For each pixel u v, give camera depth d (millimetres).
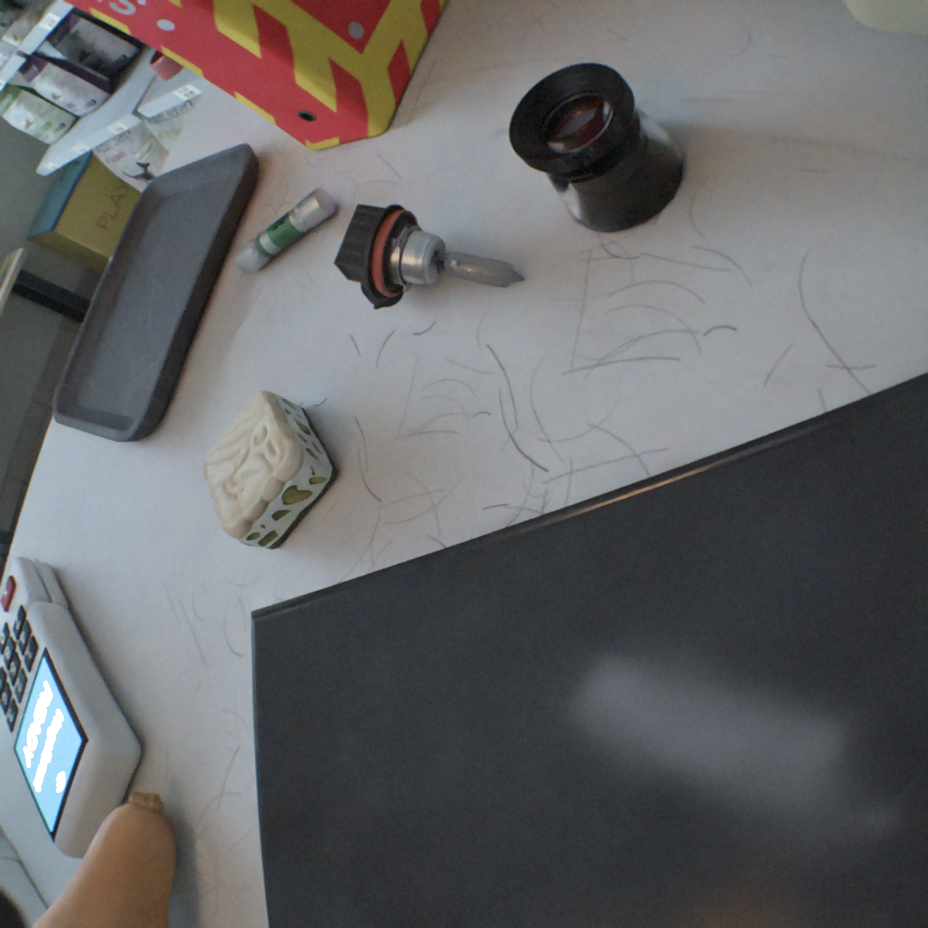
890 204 160
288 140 363
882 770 120
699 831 141
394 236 232
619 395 199
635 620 166
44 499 430
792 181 181
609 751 160
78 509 390
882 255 159
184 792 265
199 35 251
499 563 194
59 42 1435
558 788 165
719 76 205
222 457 267
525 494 208
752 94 196
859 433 144
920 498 132
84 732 276
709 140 202
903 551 131
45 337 2525
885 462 139
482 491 218
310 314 298
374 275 233
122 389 383
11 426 2493
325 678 220
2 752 395
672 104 214
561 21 260
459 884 171
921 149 154
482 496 218
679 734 151
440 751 188
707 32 213
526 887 160
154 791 277
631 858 148
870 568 135
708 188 198
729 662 149
